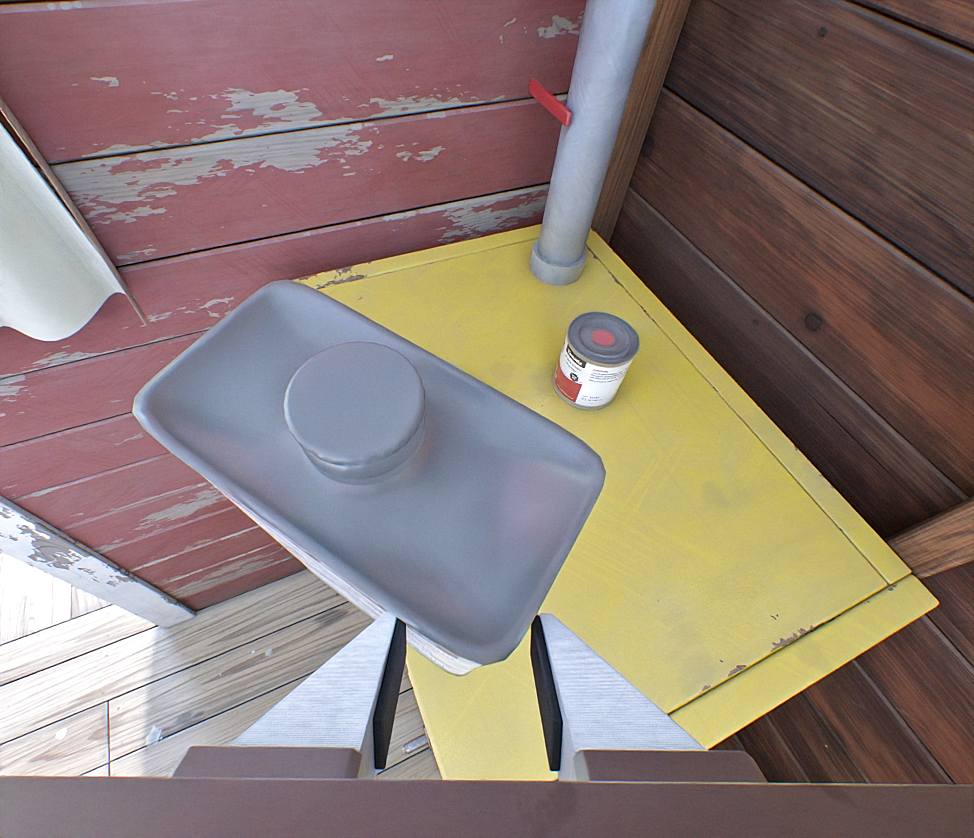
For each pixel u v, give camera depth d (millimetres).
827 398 569
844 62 454
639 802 55
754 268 603
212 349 141
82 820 53
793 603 423
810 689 728
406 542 117
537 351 577
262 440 128
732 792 56
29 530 842
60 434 734
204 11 438
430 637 104
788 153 525
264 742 81
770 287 591
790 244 553
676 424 527
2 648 1324
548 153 699
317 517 119
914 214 440
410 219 691
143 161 507
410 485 124
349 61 513
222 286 653
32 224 483
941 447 475
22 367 627
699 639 401
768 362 627
